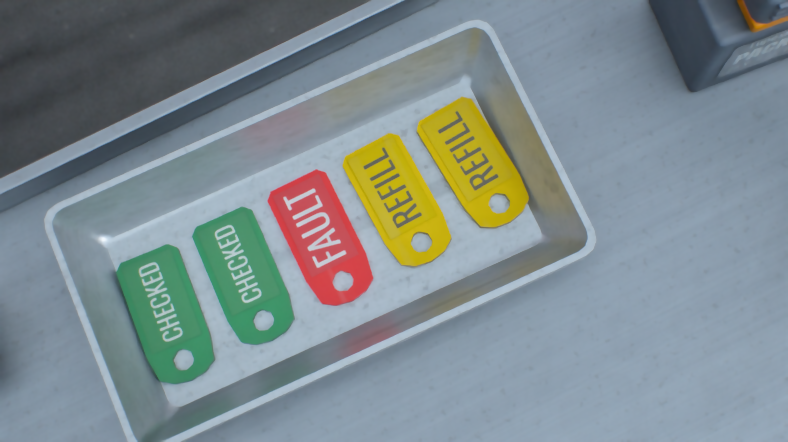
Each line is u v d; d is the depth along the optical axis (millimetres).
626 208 643
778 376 620
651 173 647
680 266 635
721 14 585
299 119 636
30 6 1604
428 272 636
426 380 628
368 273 634
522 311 634
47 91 1576
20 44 1592
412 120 655
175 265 639
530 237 638
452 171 643
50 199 658
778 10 555
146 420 607
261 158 648
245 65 644
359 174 645
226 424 627
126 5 1598
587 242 605
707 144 649
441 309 606
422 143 652
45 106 1572
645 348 627
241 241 640
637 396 621
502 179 641
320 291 633
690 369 623
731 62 618
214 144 627
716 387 621
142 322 633
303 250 637
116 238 648
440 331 633
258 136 634
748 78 657
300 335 632
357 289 632
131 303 636
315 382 630
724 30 584
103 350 605
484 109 653
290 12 1586
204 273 641
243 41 1580
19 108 1572
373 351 597
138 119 640
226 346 632
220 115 665
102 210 632
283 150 650
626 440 617
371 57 669
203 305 638
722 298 631
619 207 644
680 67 654
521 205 638
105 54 1584
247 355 631
